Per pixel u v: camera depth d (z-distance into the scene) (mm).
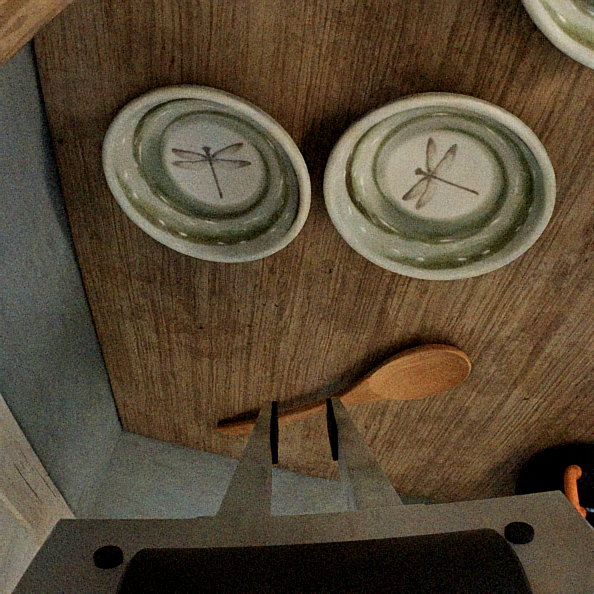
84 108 263
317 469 510
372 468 175
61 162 291
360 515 124
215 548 90
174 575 80
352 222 264
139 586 77
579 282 290
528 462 439
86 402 425
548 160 215
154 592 76
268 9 214
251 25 220
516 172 236
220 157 262
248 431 452
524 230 247
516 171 235
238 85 242
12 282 281
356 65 226
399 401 403
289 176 257
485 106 203
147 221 283
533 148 211
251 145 254
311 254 311
